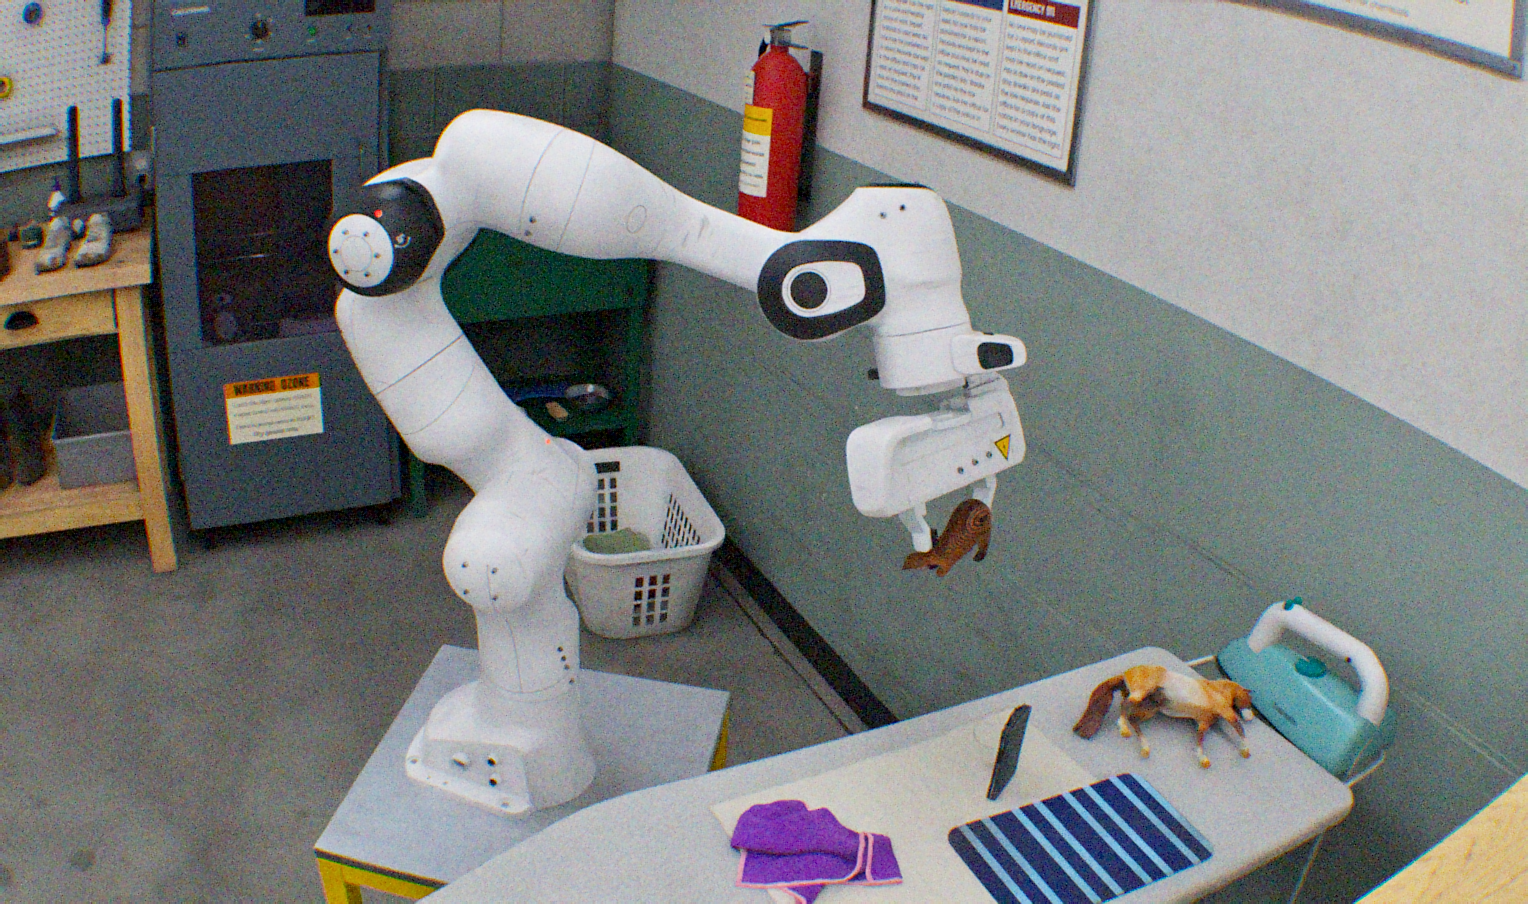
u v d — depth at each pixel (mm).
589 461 1310
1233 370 1648
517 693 1260
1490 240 1234
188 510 2986
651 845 1124
